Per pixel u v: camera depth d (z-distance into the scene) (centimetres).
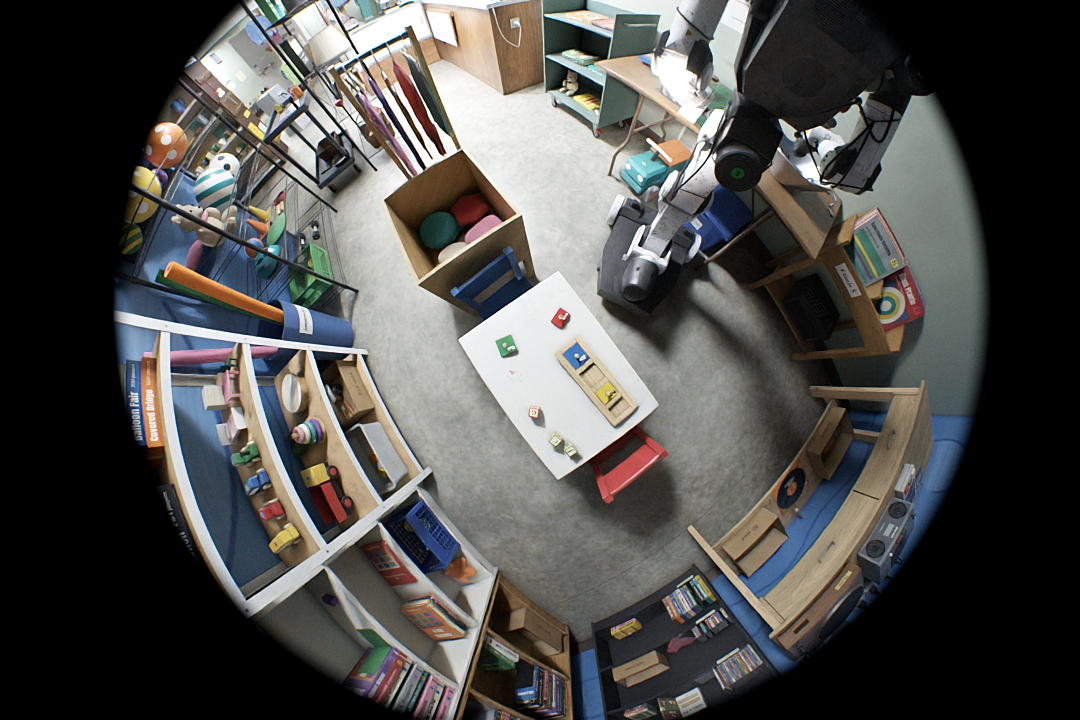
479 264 88.5
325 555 32.1
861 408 91.3
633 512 105.3
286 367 78.5
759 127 33.1
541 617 77.8
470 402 121.9
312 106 222.2
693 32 24.2
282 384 71.9
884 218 49.1
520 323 81.5
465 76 198.5
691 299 134.2
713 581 78.6
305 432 62.7
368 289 137.7
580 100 154.1
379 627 26.8
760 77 23.1
